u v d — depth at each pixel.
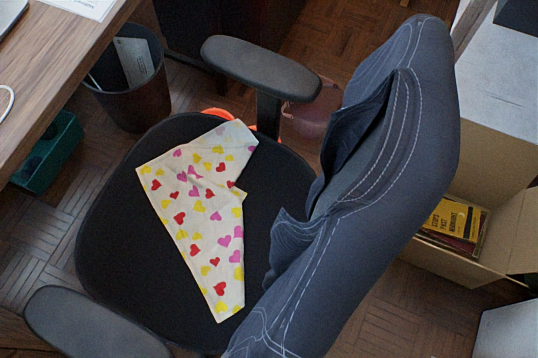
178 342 0.852
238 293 0.878
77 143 1.483
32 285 1.304
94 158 1.467
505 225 1.277
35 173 1.323
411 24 0.491
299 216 0.951
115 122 1.477
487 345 1.191
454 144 0.381
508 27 1.426
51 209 1.395
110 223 0.937
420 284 1.339
